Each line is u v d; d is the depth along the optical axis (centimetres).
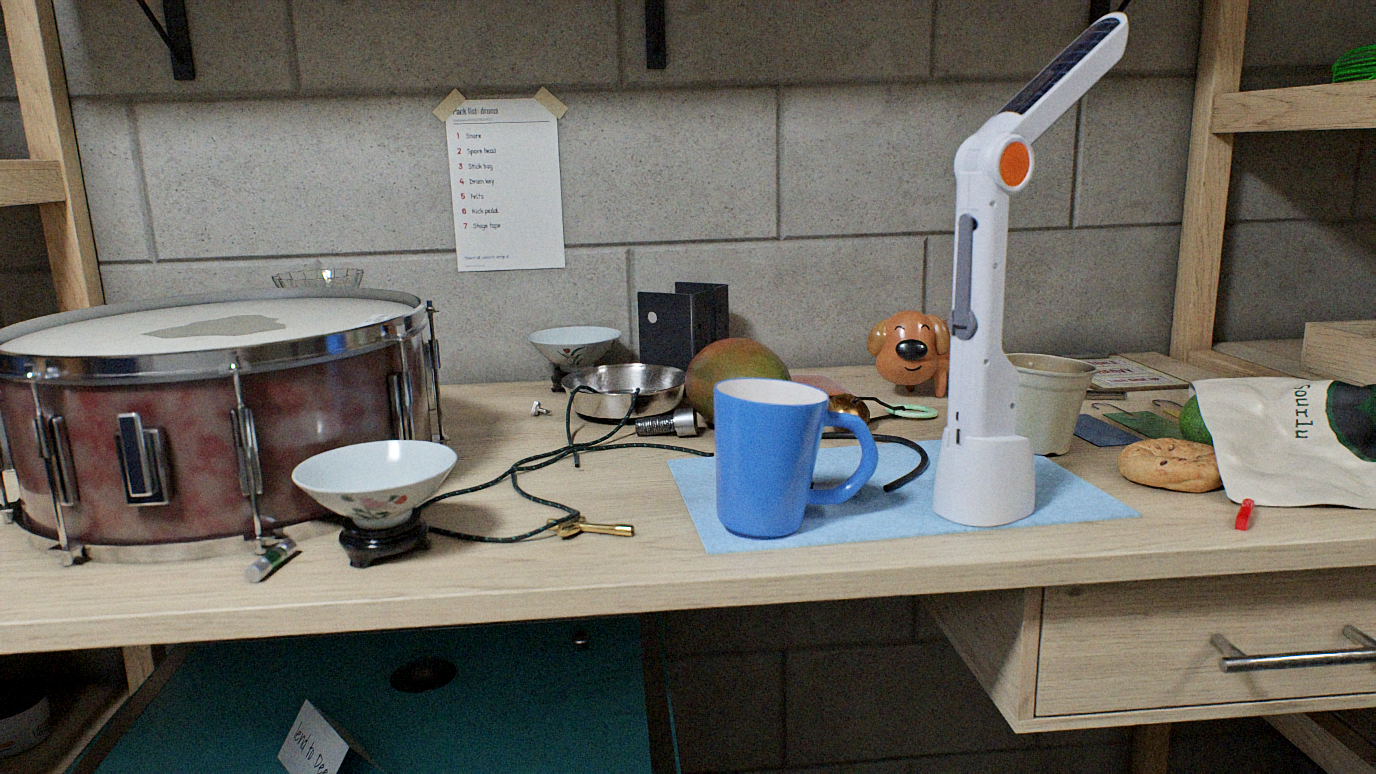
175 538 74.1
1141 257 133.0
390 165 121.9
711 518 78.9
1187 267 131.0
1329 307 137.1
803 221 127.9
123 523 73.6
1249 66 127.9
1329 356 114.2
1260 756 154.5
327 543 76.8
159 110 118.1
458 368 128.8
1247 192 132.0
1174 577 71.6
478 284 126.4
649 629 118.9
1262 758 154.6
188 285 123.3
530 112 121.6
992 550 71.8
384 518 71.7
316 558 73.9
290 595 67.8
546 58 120.4
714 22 121.0
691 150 124.5
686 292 125.5
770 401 78.9
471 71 120.0
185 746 98.0
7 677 133.9
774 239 128.2
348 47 118.2
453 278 125.9
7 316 122.4
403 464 78.0
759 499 72.6
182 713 103.9
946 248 130.4
